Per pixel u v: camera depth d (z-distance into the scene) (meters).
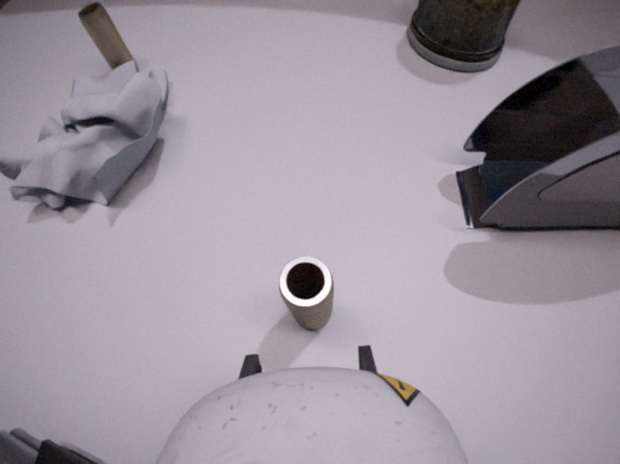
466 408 0.167
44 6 0.356
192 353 0.187
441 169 0.221
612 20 0.282
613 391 0.161
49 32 0.327
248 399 0.068
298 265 0.131
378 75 0.256
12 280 0.211
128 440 0.171
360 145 0.232
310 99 0.250
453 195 0.213
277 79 0.261
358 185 0.220
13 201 0.237
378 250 0.203
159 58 0.283
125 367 0.186
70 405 0.179
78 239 0.219
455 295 0.190
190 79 0.269
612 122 0.167
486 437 0.160
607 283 0.184
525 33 0.272
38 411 0.178
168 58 0.282
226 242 0.211
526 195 0.153
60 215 0.228
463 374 0.173
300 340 0.186
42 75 0.295
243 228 0.214
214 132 0.245
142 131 0.227
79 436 0.172
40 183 0.204
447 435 0.064
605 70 0.134
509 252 0.197
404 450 0.055
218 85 0.263
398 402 0.067
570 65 0.135
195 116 0.252
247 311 0.194
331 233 0.209
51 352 0.191
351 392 0.068
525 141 0.191
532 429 0.159
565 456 0.152
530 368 0.171
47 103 0.277
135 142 0.199
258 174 0.228
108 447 0.169
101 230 0.221
